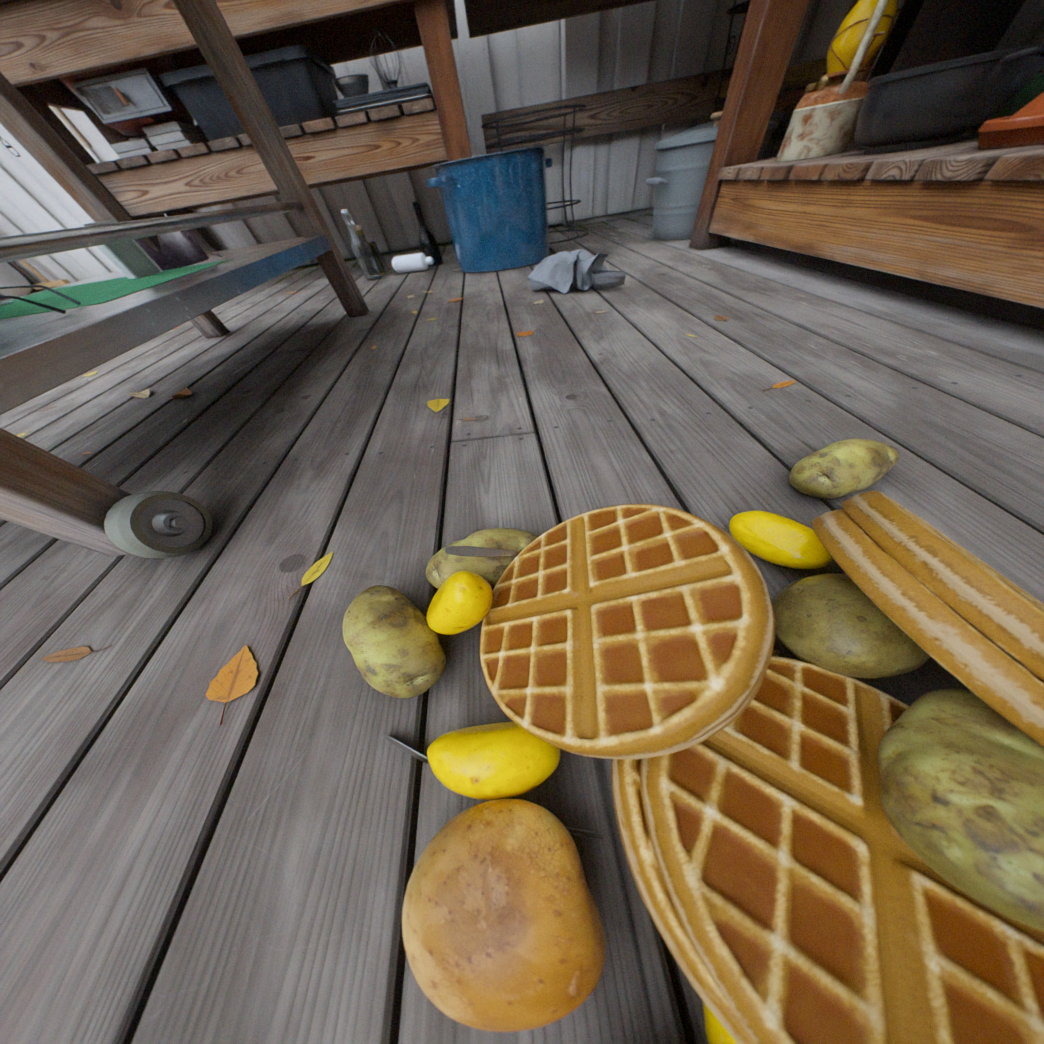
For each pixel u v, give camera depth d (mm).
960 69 550
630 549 202
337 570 342
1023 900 103
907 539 161
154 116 1233
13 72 1071
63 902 193
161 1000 164
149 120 1226
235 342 1029
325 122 1201
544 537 271
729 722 142
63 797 230
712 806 137
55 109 1385
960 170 488
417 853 190
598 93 1467
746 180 900
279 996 161
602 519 240
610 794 197
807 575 277
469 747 188
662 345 630
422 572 327
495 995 124
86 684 287
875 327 575
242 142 1232
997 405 396
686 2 1326
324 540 377
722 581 152
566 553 241
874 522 178
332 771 222
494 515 370
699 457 396
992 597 135
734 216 965
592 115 1520
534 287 998
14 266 2035
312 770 223
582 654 179
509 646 216
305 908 180
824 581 216
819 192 714
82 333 336
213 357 943
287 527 398
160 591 352
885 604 155
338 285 993
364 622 241
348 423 565
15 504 283
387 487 429
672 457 402
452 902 141
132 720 261
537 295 984
